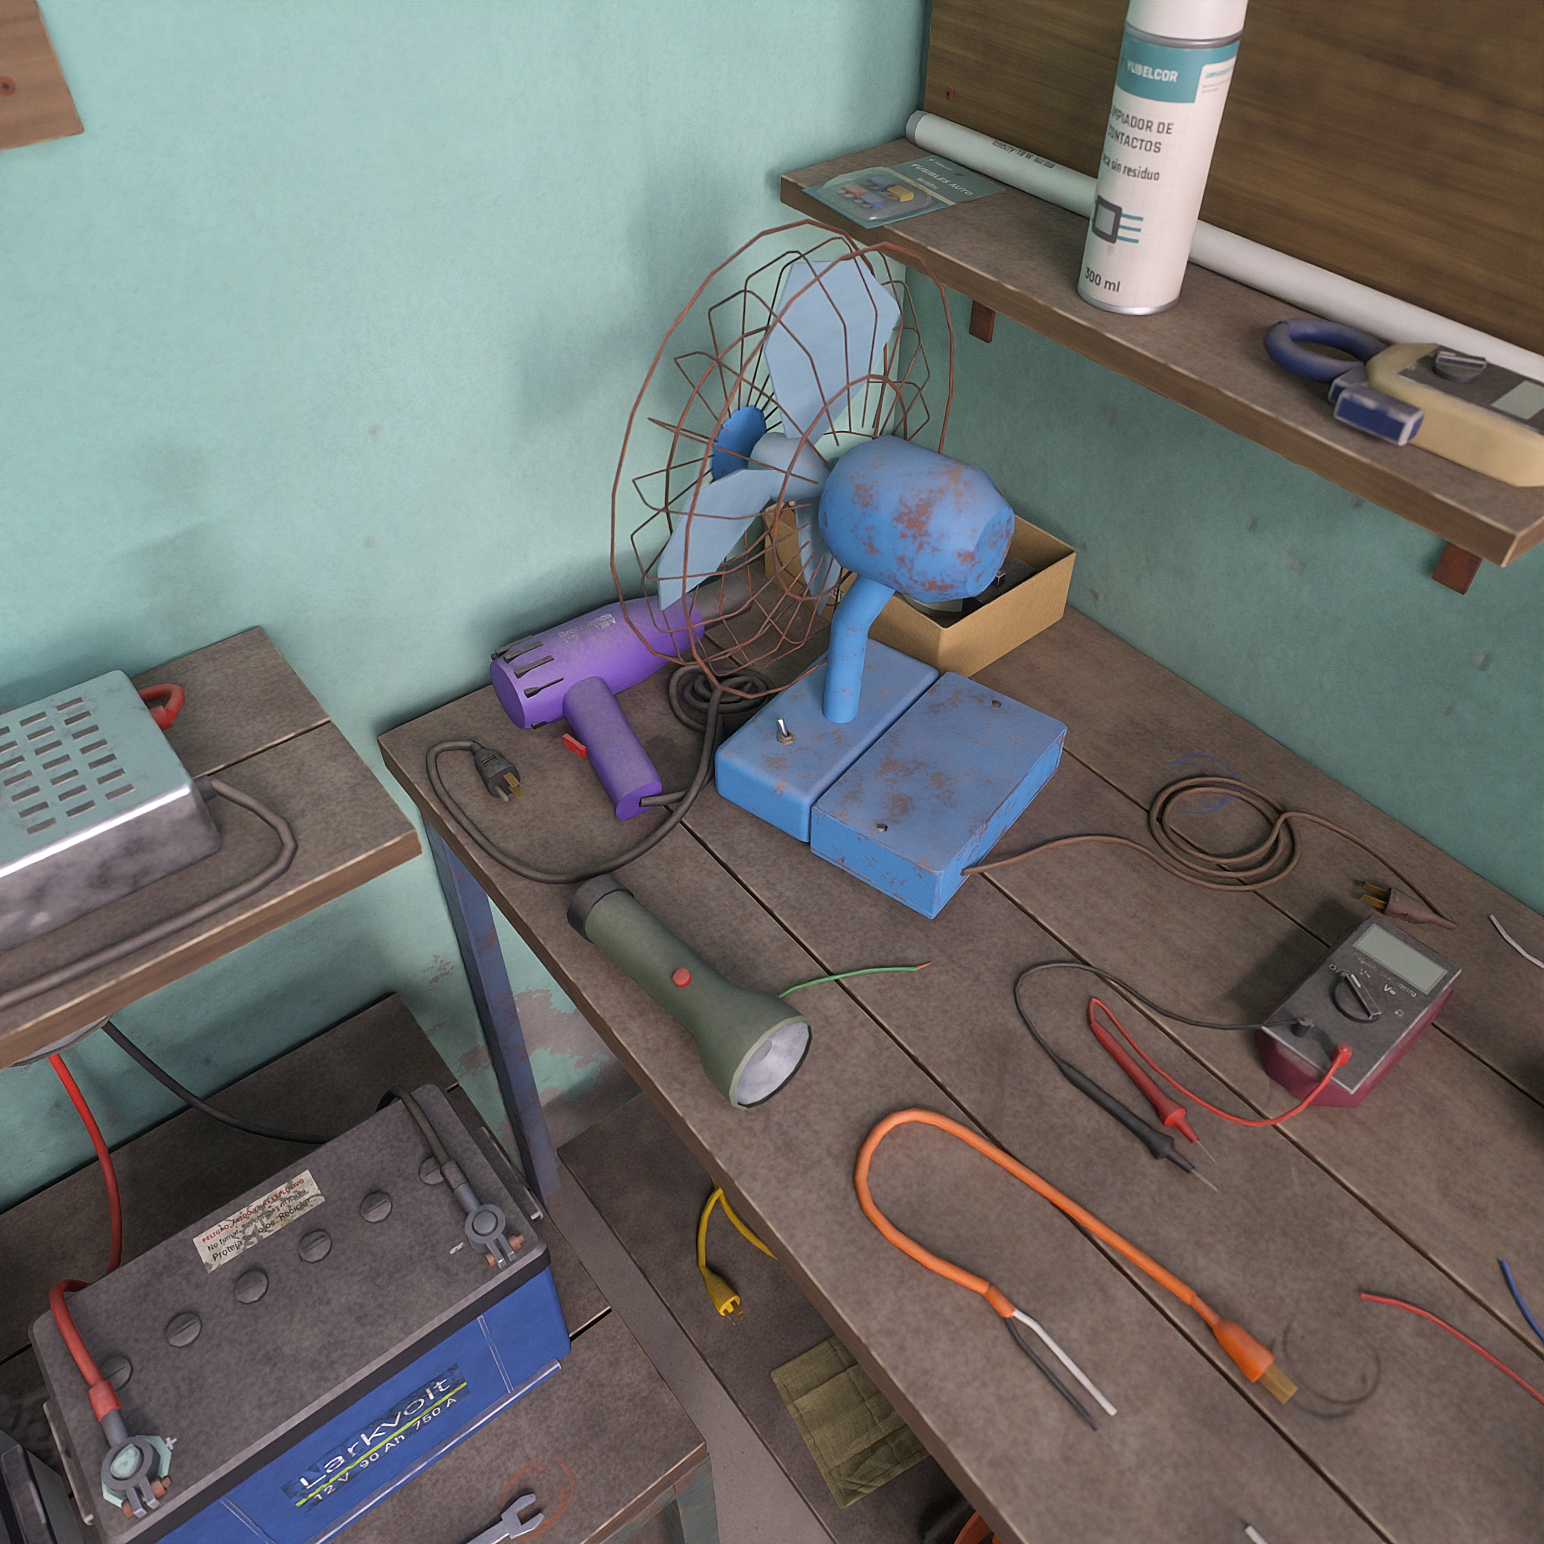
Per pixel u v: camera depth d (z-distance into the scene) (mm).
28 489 789
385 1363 826
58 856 712
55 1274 1063
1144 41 707
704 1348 1384
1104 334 794
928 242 888
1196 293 832
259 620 945
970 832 894
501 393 963
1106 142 764
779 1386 1356
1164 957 889
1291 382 749
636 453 1081
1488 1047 839
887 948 895
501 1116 1556
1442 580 863
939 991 869
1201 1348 704
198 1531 803
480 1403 962
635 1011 857
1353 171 775
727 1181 783
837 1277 730
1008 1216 756
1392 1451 666
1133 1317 714
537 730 1051
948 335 1149
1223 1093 814
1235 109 818
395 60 779
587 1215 1672
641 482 1103
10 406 756
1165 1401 683
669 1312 1426
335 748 851
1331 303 790
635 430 1066
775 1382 1358
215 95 729
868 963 886
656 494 1123
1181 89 713
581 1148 1551
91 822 720
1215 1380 691
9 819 721
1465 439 674
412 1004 1321
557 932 904
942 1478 1294
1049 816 983
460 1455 966
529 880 938
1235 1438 670
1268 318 807
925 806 912
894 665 1021
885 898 927
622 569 1149
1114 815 984
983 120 985
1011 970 882
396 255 850
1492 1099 811
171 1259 869
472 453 978
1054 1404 682
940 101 1011
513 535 1049
